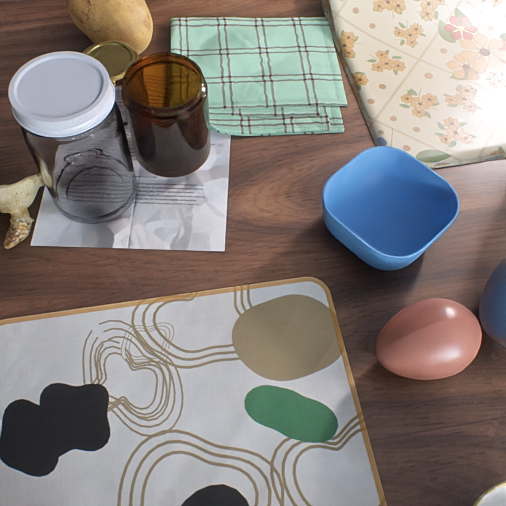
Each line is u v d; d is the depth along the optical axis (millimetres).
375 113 580
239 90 591
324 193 477
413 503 401
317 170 547
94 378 440
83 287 480
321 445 419
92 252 497
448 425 429
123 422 424
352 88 602
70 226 509
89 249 498
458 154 556
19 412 426
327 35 640
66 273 486
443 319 406
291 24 643
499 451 420
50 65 428
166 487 402
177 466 409
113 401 432
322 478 407
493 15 655
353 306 476
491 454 419
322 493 402
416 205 517
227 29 635
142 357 449
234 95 587
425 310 415
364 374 447
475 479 410
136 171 541
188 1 668
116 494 399
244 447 417
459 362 407
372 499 401
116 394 434
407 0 646
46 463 408
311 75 605
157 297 476
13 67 607
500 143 564
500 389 443
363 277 490
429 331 404
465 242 510
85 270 488
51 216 513
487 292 468
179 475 406
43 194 525
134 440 418
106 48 536
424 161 550
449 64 618
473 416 432
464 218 523
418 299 481
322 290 482
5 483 401
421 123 575
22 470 406
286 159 553
